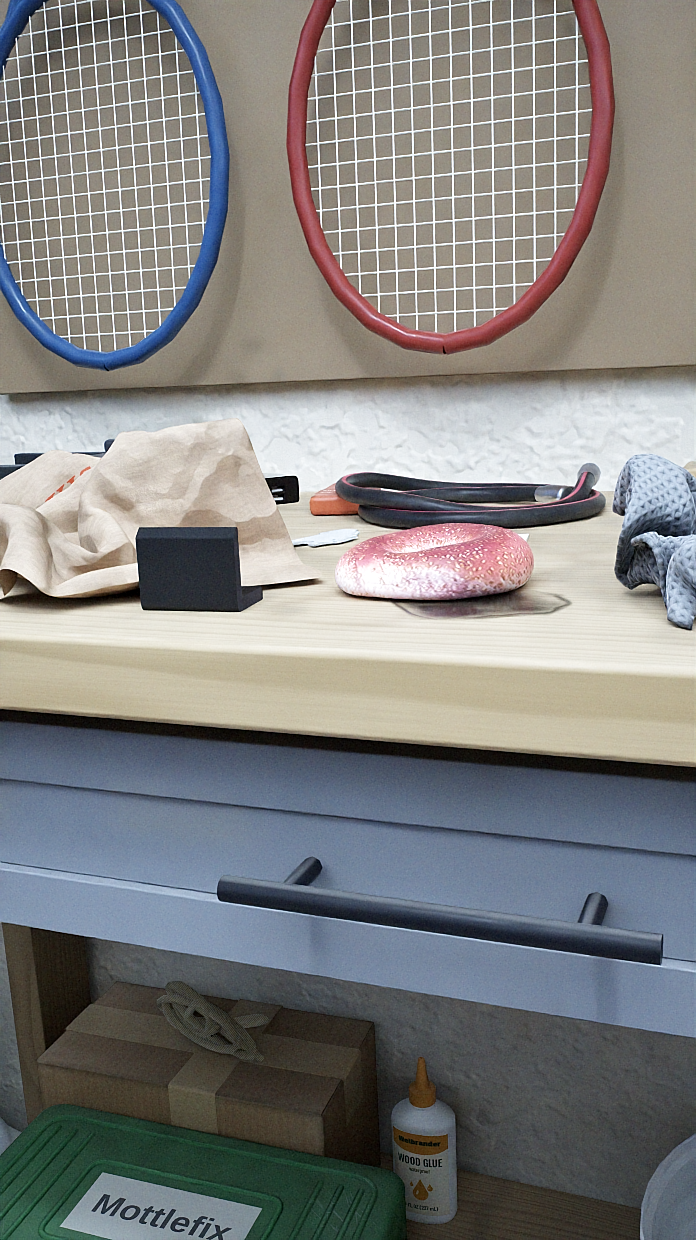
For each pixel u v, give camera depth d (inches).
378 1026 45.10
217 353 40.13
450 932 17.83
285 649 17.75
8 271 40.60
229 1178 37.24
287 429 40.74
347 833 20.09
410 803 19.24
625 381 36.08
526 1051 42.88
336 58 36.26
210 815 21.09
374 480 34.94
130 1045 43.03
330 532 29.30
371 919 18.30
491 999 19.52
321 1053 41.91
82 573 22.65
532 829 18.52
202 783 20.71
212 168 36.72
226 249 39.12
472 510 29.46
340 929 20.33
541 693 16.32
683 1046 40.48
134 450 23.37
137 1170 37.77
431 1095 41.32
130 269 40.64
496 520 28.99
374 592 20.74
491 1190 43.75
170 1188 36.86
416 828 19.56
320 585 22.69
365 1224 34.95
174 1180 37.25
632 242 34.26
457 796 18.89
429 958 19.79
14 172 41.48
